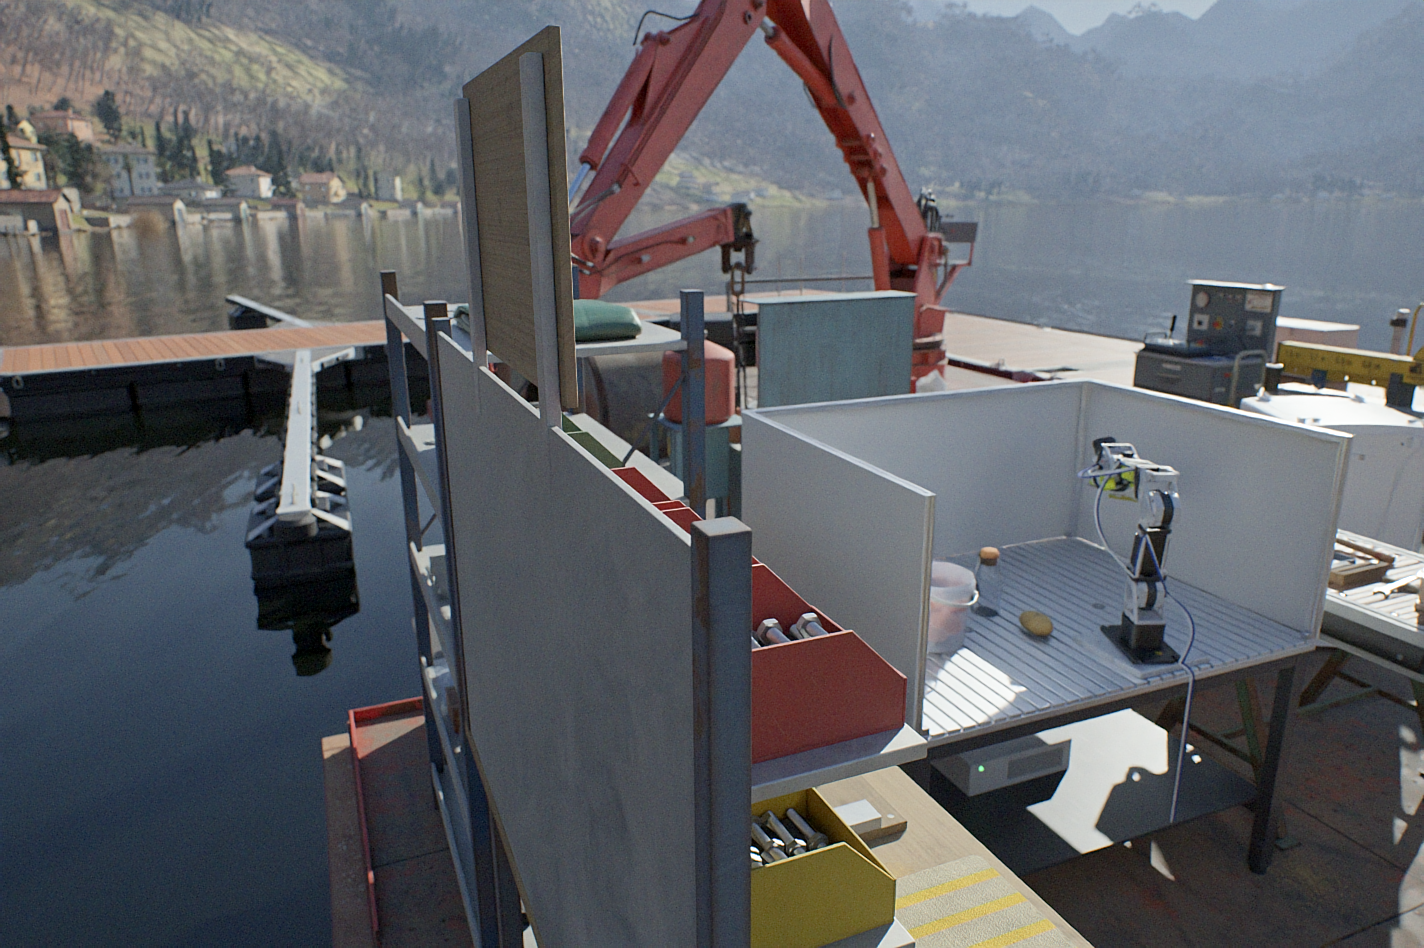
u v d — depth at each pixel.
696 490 2.052
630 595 0.745
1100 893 2.660
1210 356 5.893
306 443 7.850
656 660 0.701
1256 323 5.794
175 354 12.640
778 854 0.814
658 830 0.747
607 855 0.917
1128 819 2.602
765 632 0.788
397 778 3.224
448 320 1.668
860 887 0.763
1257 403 4.211
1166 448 2.920
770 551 2.650
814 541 2.397
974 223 10.808
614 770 0.854
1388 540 3.881
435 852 2.852
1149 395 2.933
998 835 2.541
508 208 1.067
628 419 7.020
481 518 1.425
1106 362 11.370
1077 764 2.858
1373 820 2.963
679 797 0.688
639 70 5.928
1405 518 3.846
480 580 1.510
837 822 0.857
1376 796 3.082
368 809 3.059
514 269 1.074
